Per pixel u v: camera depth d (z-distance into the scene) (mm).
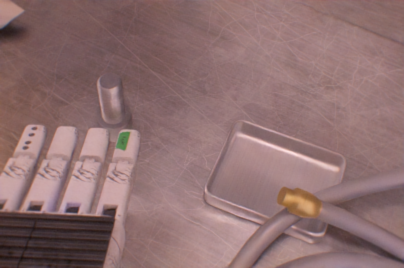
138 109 549
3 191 338
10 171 352
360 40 608
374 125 550
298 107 558
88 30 600
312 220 492
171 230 484
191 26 609
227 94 563
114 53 585
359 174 521
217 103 557
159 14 616
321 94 567
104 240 293
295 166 520
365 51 600
